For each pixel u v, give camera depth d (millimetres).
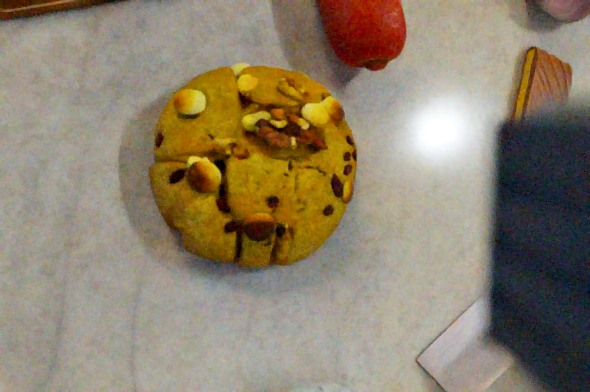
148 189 225
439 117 292
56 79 208
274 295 253
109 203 219
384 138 277
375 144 274
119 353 223
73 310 214
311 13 256
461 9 296
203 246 212
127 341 224
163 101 227
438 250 295
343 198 233
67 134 211
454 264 301
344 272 269
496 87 309
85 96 213
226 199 207
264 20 245
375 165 275
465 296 305
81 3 208
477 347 299
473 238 306
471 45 300
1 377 204
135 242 224
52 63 208
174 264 231
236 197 205
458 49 296
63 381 214
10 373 205
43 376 210
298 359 259
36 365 209
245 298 246
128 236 222
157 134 205
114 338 221
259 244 215
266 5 245
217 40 236
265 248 218
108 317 220
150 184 216
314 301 262
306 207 220
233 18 239
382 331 281
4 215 202
